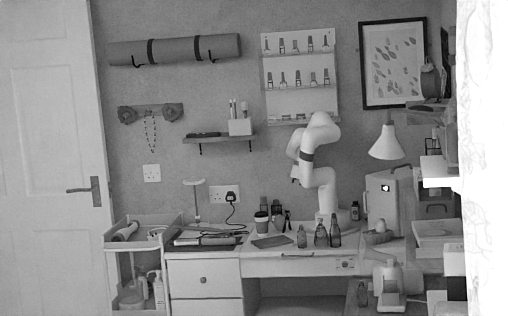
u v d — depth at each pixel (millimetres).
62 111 4053
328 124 3727
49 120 4074
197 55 3941
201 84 4090
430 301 1619
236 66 4045
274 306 3892
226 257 3705
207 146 4143
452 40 1407
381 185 3691
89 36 3955
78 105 4030
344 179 4061
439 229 2285
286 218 3936
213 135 3995
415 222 2371
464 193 1128
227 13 4005
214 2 4005
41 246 4212
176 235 4257
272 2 3960
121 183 4254
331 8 3921
